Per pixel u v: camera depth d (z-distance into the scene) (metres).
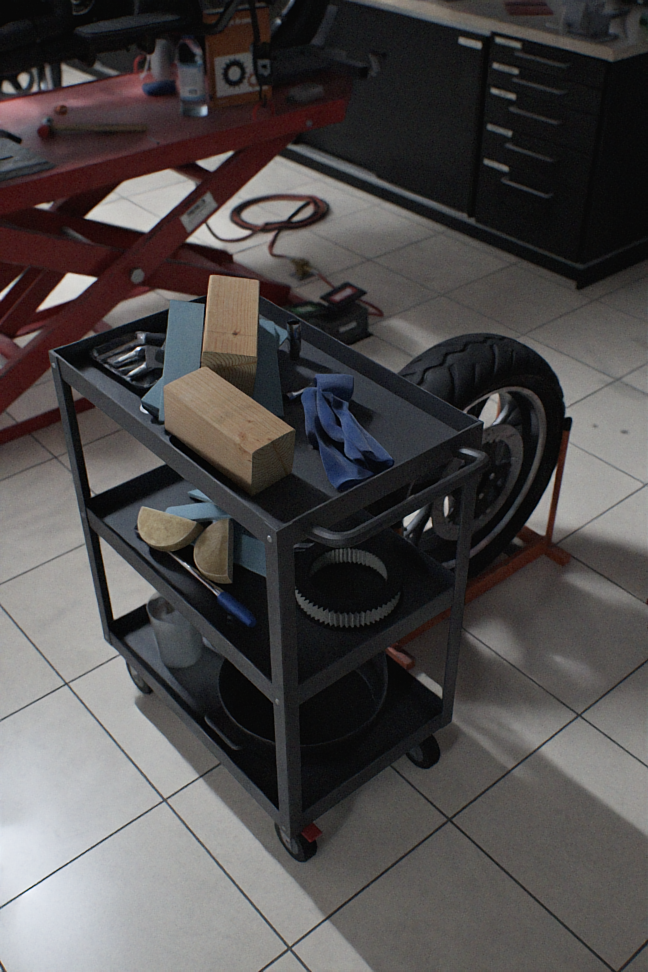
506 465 2.363
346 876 1.920
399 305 3.781
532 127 3.708
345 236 4.284
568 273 3.939
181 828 2.004
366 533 1.398
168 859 1.950
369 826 2.007
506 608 2.496
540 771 2.110
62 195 2.764
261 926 1.841
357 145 4.563
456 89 3.947
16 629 2.443
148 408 1.697
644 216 3.930
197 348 1.731
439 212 4.351
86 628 2.445
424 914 1.859
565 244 3.805
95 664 2.352
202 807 2.043
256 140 3.105
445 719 2.027
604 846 1.970
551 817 2.022
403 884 1.907
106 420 3.168
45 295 3.231
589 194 3.679
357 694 2.097
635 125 3.607
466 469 1.507
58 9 2.639
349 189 4.710
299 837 1.886
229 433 1.488
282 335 1.829
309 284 3.923
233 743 1.888
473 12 3.747
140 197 4.638
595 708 2.243
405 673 2.106
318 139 4.756
